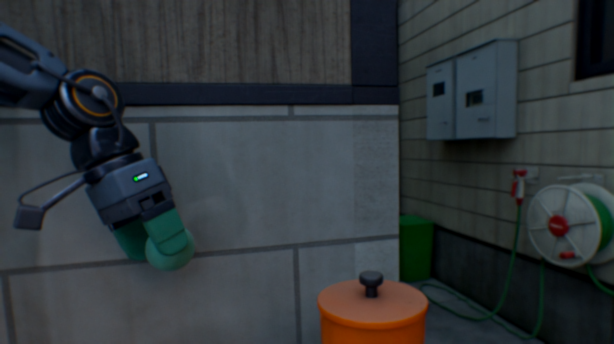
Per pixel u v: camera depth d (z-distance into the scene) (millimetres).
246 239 568
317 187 589
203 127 535
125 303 531
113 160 413
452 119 2155
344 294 433
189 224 544
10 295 492
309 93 566
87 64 489
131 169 411
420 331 391
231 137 547
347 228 609
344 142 593
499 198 2000
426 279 2623
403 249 2560
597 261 1451
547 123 1681
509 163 1936
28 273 495
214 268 559
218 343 572
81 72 403
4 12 460
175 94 517
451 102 2143
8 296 491
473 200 2210
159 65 512
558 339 1688
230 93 536
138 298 535
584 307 1557
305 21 558
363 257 621
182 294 551
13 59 364
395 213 628
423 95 2677
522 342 1763
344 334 379
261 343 590
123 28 496
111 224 467
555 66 1625
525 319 1870
